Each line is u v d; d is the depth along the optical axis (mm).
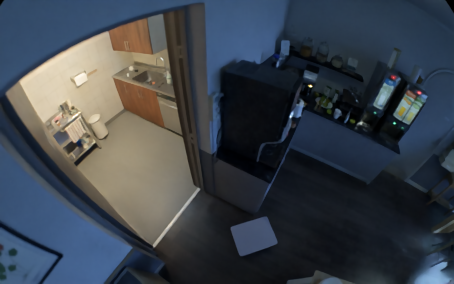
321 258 1809
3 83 232
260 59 1858
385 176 2571
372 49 1705
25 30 227
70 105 2301
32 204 414
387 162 2005
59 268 554
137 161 2761
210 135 1569
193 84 1265
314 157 2833
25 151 439
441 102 1358
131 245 1197
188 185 2511
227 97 1365
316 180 2572
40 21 254
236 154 1754
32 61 293
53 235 518
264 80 1135
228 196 2230
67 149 2500
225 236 2051
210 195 2418
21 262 344
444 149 1621
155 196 2376
